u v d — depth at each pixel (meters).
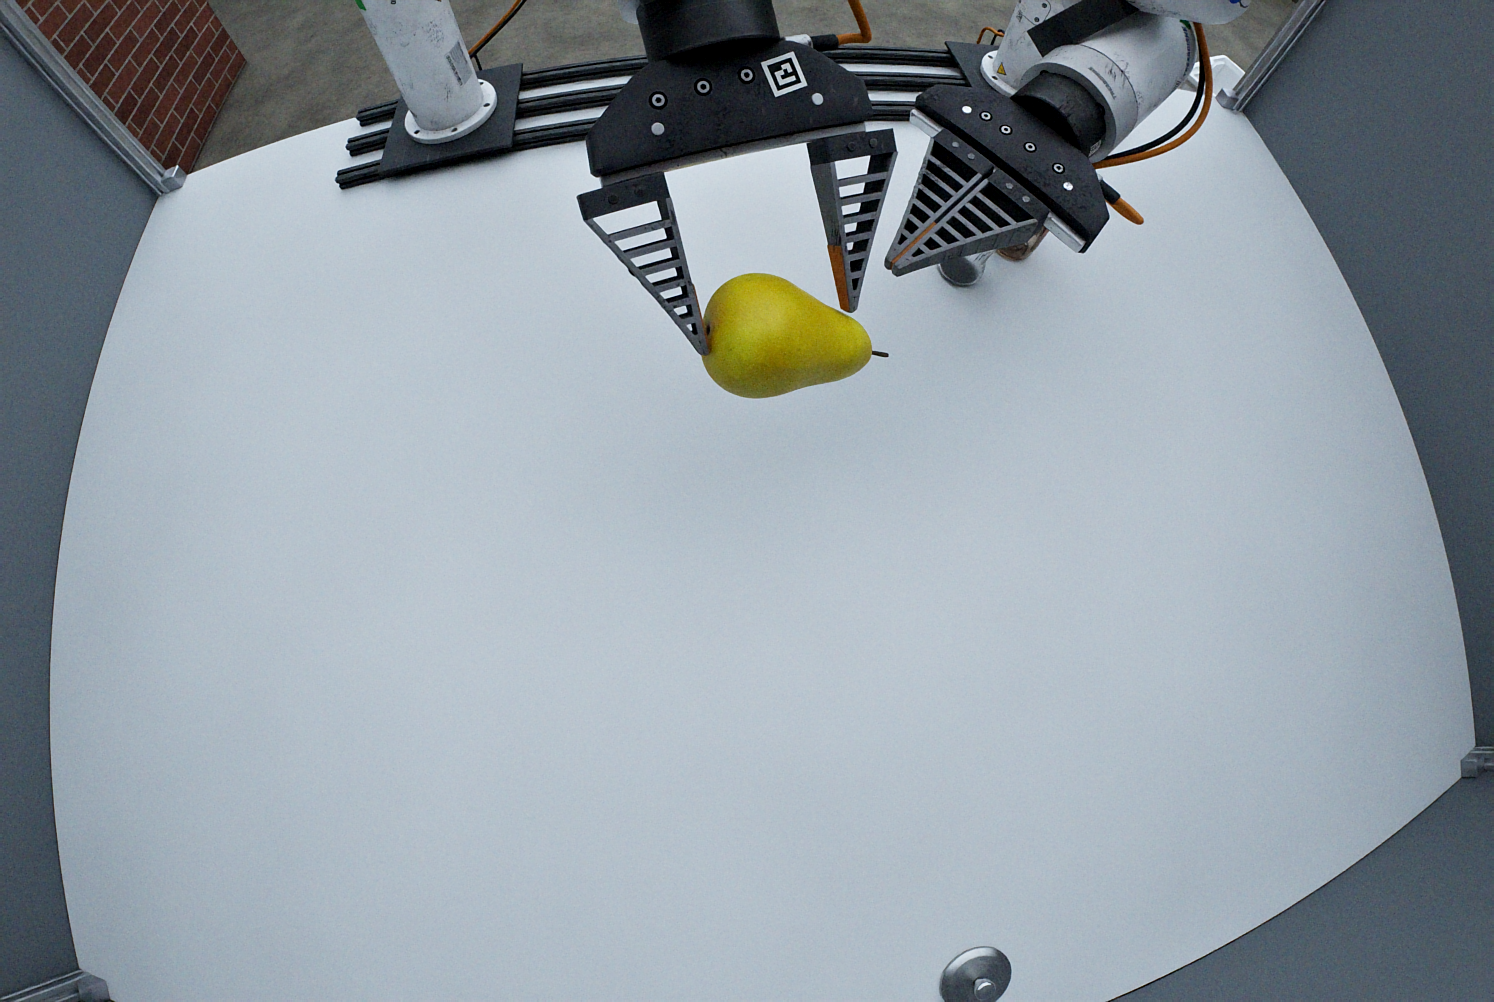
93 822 0.397
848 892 0.421
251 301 0.597
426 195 0.640
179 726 0.443
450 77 0.571
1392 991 0.200
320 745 0.449
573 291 0.592
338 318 0.586
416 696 0.467
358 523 0.514
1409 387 0.555
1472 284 0.422
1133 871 0.416
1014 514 0.523
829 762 0.457
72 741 0.423
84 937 0.346
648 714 0.468
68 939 0.336
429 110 0.597
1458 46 0.326
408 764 0.448
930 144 0.309
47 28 0.900
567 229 0.618
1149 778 0.443
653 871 0.427
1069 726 0.462
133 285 0.615
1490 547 0.430
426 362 0.567
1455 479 0.488
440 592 0.496
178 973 0.354
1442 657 0.459
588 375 0.562
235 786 0.429
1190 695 0.466
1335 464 0.543
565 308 0.586
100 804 0.405
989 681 0.476
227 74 1.875
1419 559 0.502
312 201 0.645
